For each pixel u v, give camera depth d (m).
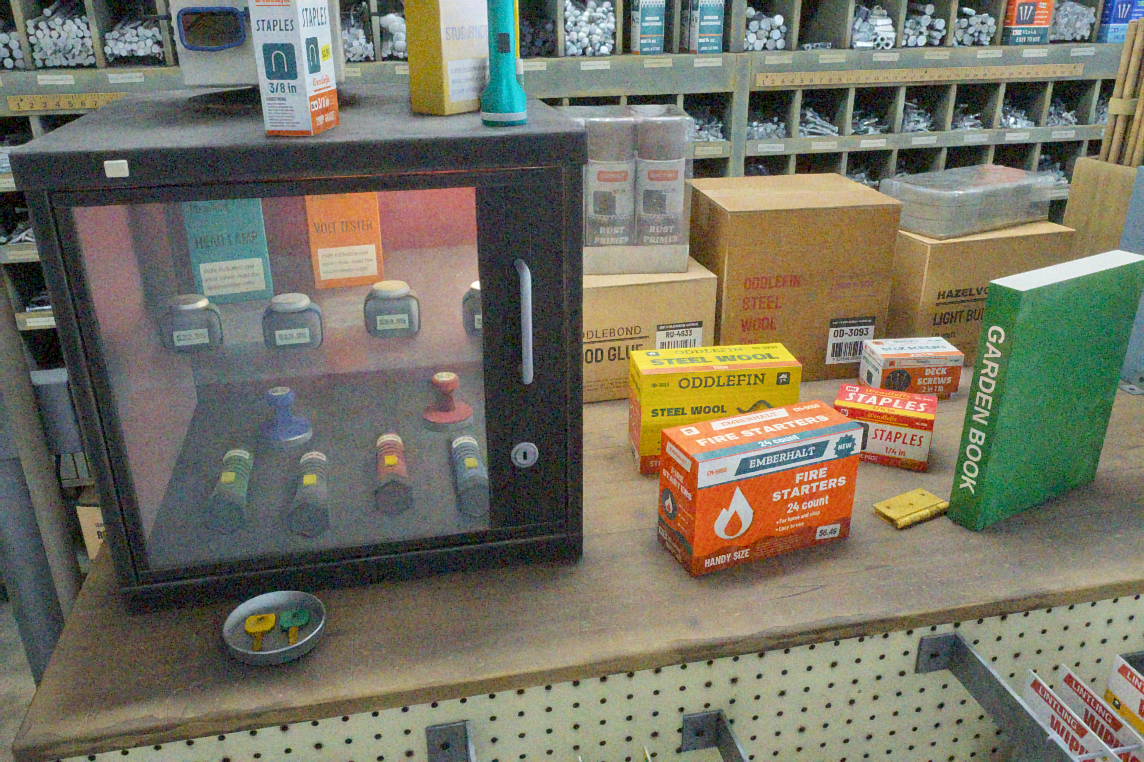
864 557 0.946
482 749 0.839
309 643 0.813
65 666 0.806
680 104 2.256
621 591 0.897
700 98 2.493
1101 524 0.999
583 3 2.322
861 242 1.287
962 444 0.975
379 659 0.810
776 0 2.365
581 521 0.932
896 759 0.960
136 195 0.729
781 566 0.933
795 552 0.955
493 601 0.884
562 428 0.888
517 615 0.864
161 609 0.874
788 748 0.920
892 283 1.399
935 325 1.362
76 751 0.735
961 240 1.317
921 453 1.100
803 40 2.543
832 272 1.298
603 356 1.276
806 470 0.921
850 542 0.971
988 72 2.375
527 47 2.287
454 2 0.832
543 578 0.918
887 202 1.275
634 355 1.112
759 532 0.928
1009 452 0.967
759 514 0.919
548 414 0.880
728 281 1.279
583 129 0.776
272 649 0.819
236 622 0.845
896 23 2.349
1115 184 1.442
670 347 1.295
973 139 2.446
